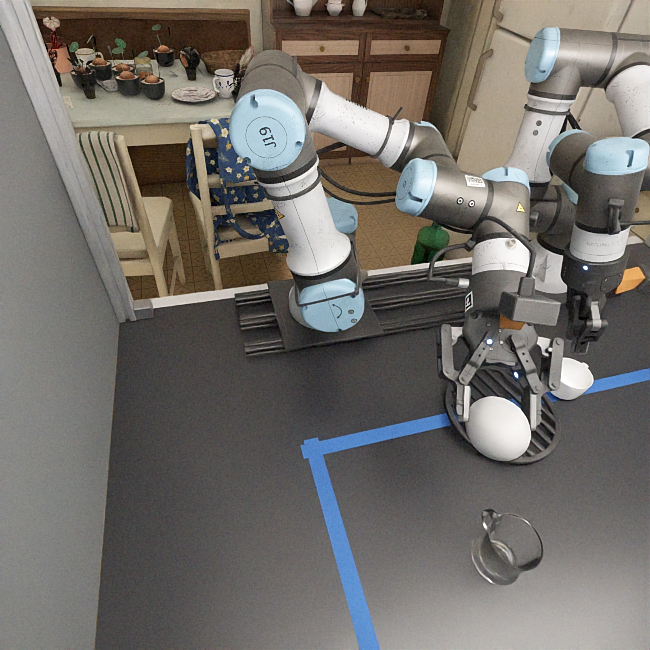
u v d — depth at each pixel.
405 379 0.737
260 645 0.468
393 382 0.731
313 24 2.534
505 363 0.474
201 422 0.656
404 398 0.710
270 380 0.719
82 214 0.631
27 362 0.407
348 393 0.710
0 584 0.312
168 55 2.114
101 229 0.655
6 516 0.333
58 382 0.472
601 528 0.579
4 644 0.306
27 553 0.355
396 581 0.520
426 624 0.491
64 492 0.444
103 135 1.213
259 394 0.698
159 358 0.738
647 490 0.621
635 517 0.593
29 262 0.446
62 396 0.477
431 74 2.835
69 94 1.822
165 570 0.514
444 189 0.480
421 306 0.871
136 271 1.605
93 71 1.732
